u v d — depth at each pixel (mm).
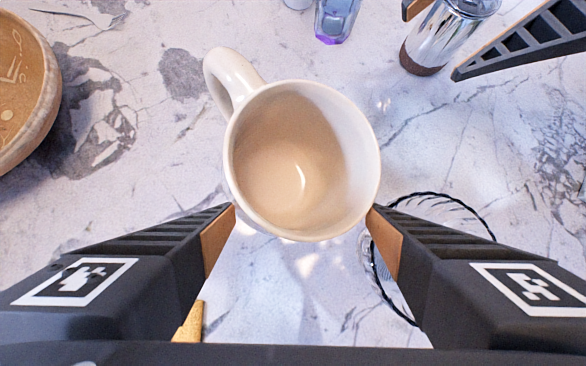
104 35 335
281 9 362
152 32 340
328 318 256
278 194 204
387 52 350
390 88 335
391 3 375
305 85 125
